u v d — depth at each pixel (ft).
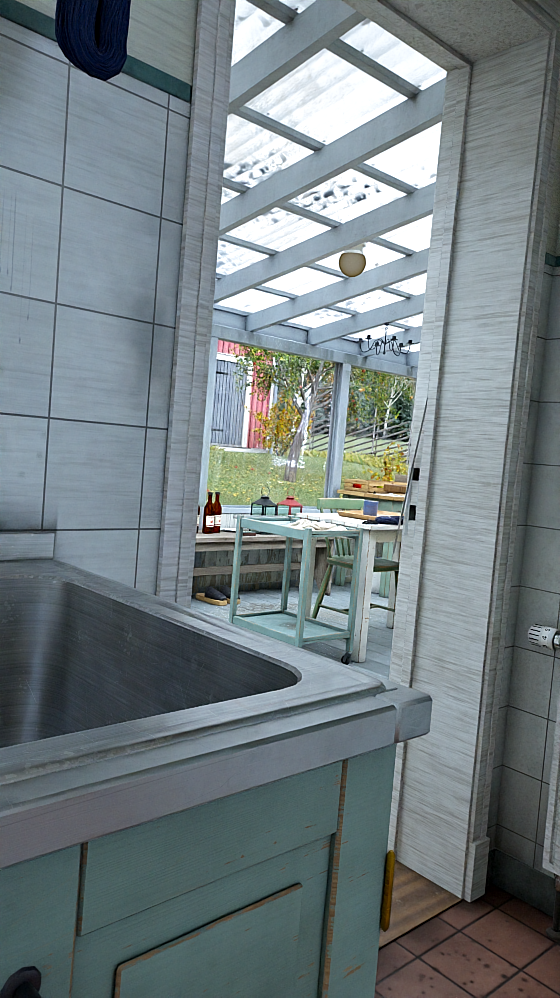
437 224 6.250
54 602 2.929
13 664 2.899
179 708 2.331
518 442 5.791
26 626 2.919
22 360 3.187
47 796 1.189
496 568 5.804
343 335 17.795
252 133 9.813
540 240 5.696
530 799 5.997
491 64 5.910
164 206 3.568
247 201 11.141
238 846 1.557
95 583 2.860
